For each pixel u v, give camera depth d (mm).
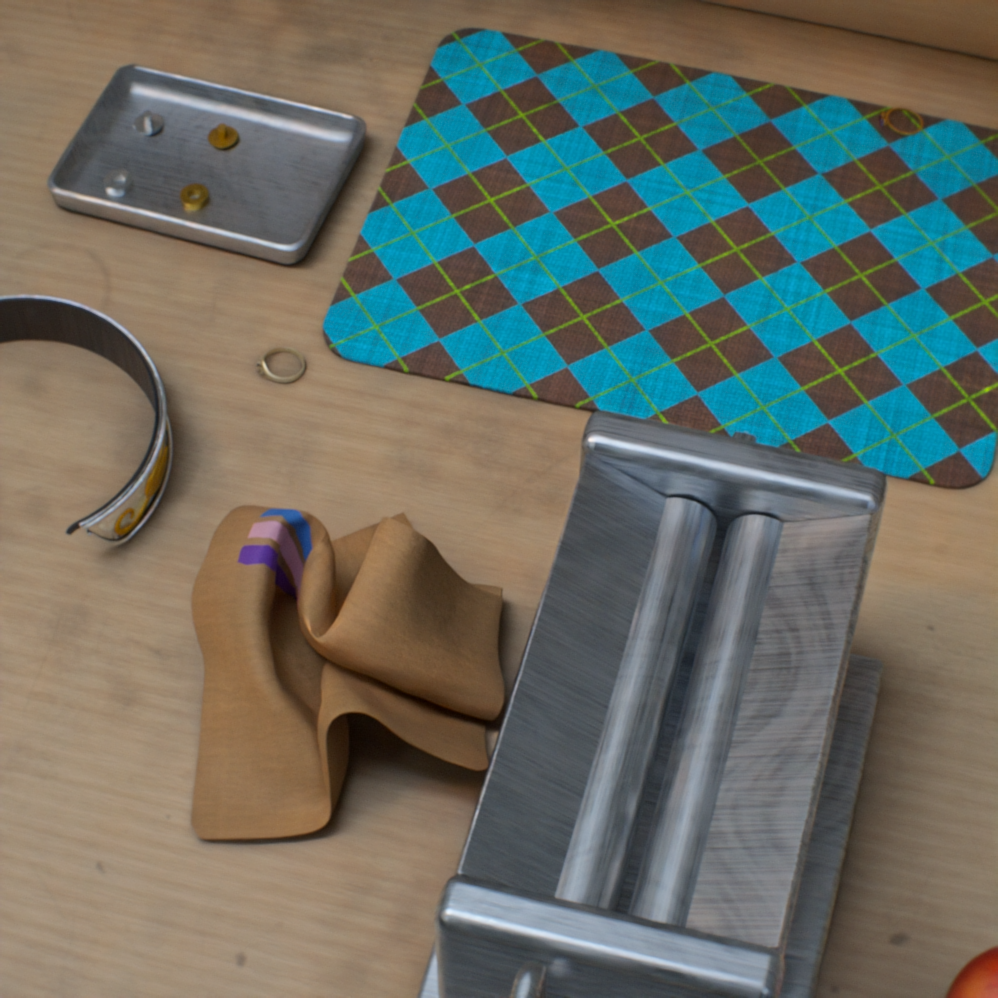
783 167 1064
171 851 860
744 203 1050
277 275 1028
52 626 919
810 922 829
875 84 1102
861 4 1106
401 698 877
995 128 1085
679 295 1017
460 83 1096
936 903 847
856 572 777
